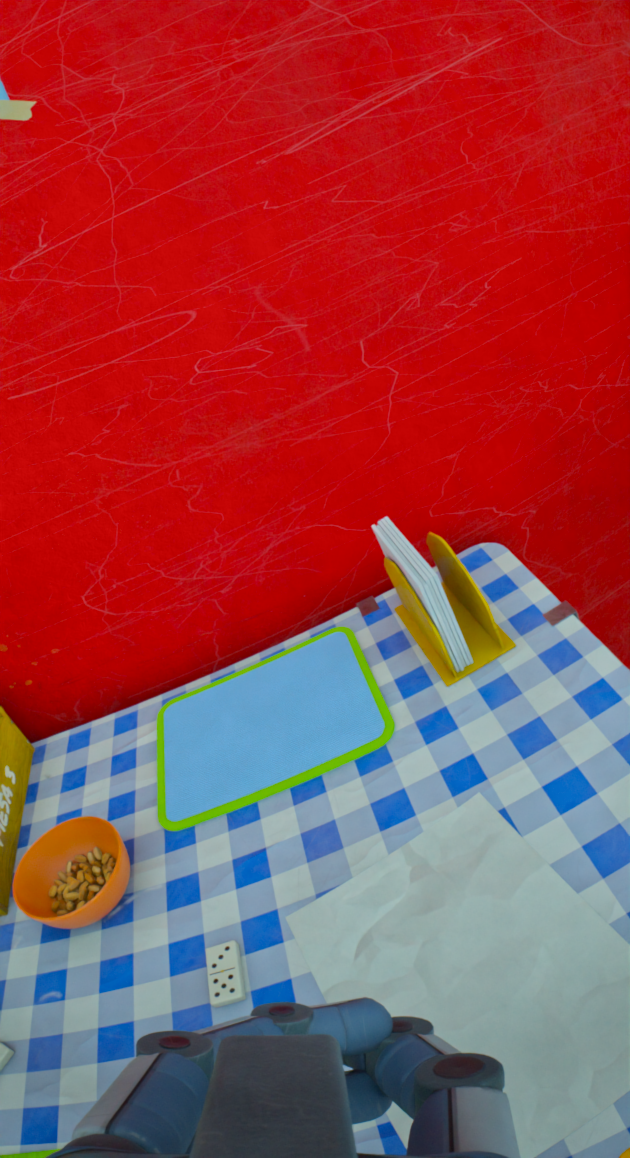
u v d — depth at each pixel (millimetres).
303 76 626
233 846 447
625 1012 215
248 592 692
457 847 374
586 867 316
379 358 674
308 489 684
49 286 622
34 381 632
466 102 650
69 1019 319
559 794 378
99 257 625
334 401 674
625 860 307
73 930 402
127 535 666
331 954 328
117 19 596
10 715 679
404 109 643
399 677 564
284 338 659
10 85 591
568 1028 222
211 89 617
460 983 277
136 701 696
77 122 605
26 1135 224
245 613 696
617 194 686
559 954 269
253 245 642
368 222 654
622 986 231
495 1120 58
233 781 514
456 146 655
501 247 676
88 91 602
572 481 728
